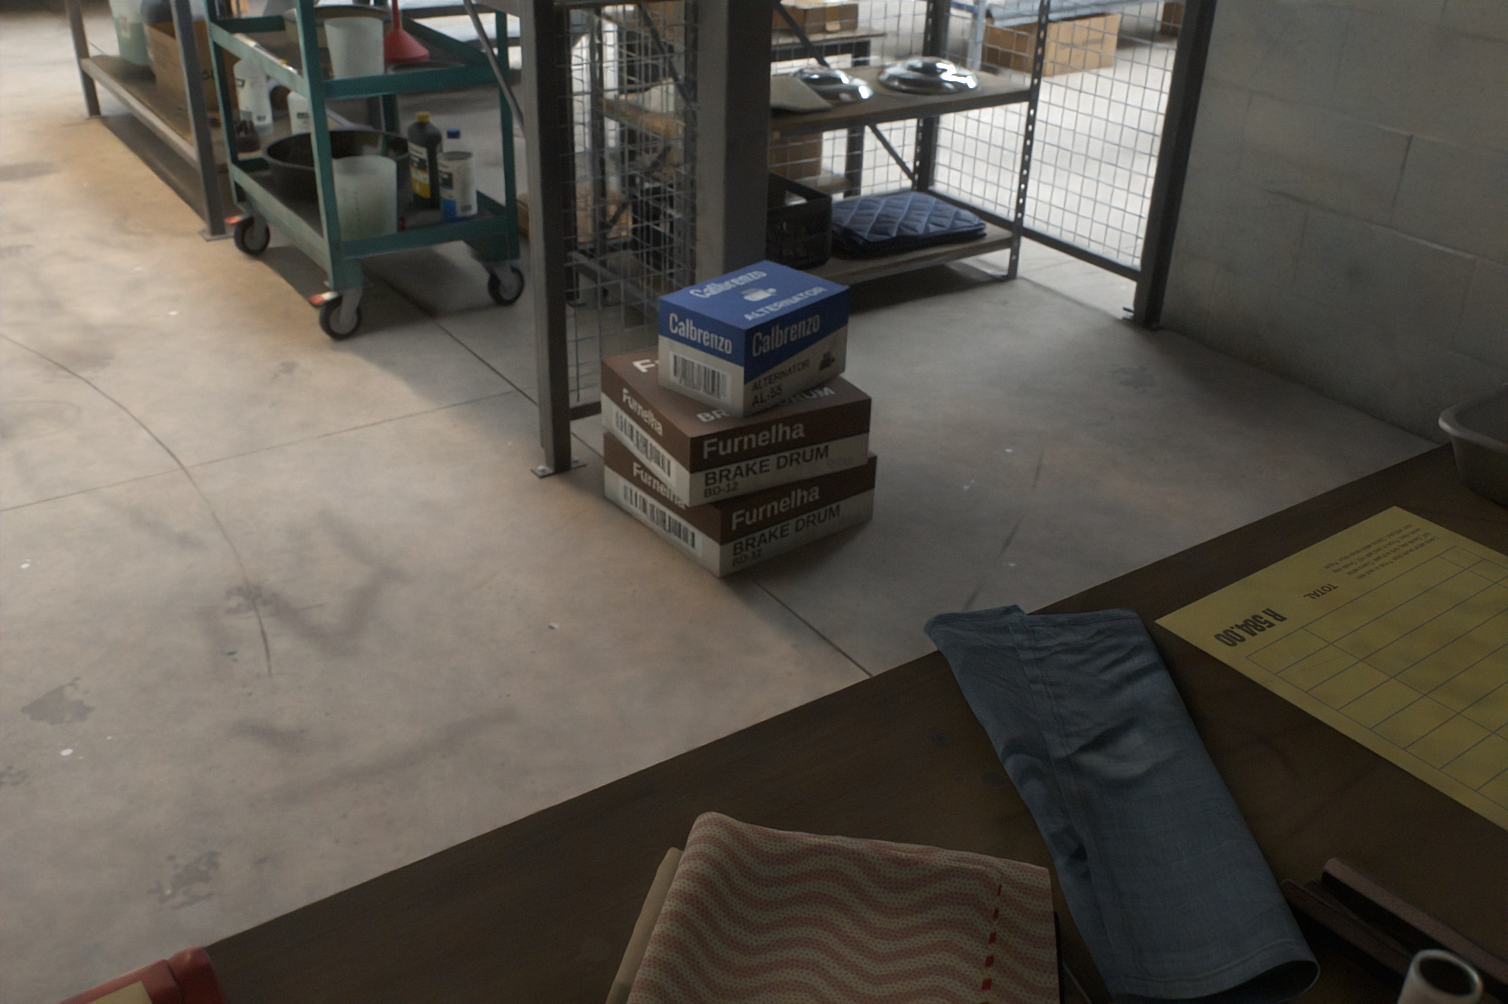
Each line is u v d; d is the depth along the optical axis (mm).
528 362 3182
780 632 2266
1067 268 3856
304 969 478
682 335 2381
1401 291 2935
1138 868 526
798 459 2423
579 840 537
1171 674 644
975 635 659
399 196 3576
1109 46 6169
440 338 3289
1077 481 2756
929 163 3939
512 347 3255
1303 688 636
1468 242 2789
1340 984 486
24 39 6023
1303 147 3040
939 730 603
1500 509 794
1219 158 3228
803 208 3334
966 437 2913
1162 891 515
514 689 2112
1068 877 514
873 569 2444
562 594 2344
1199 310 3385
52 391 2972
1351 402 3100
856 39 3709
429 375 3103
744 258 2684
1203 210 3302
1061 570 2460
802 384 2450
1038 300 3631
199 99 3690
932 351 3311
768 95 2560
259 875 1760
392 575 2380
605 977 479
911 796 565
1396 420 3018
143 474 2665
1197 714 618
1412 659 659
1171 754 580
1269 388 3181
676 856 520
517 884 516
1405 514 783
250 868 1770
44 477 2643
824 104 3250
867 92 3349
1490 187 2725
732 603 2336
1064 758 580
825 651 2223
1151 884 519
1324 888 507
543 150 2415
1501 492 787
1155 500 2697
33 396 2948
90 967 1624
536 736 2016
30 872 1752
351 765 1948
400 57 3315
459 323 3373
